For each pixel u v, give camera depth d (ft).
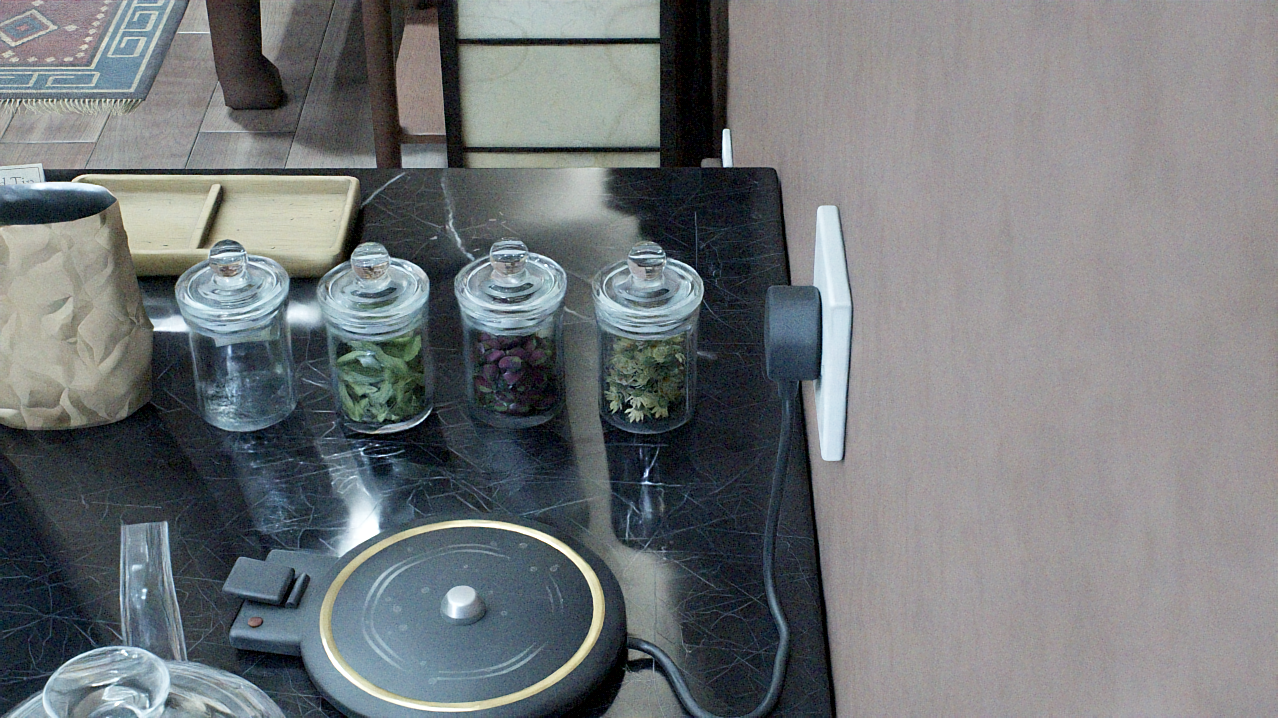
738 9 6.756
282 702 3.166
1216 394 1.019
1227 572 1.000
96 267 3.569
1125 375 1.216
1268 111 0.932
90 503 3.573
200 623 3.316
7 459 3.678
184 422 3.768
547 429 3.745
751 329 4.013
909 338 2.246
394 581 3.317
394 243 4.285
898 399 2.349
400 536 3.407
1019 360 1.569
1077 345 1.354
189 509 3.558
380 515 3.542
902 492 2.313
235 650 3.263
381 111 8.955
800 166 3.912
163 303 4.099
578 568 3.342
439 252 4.254
